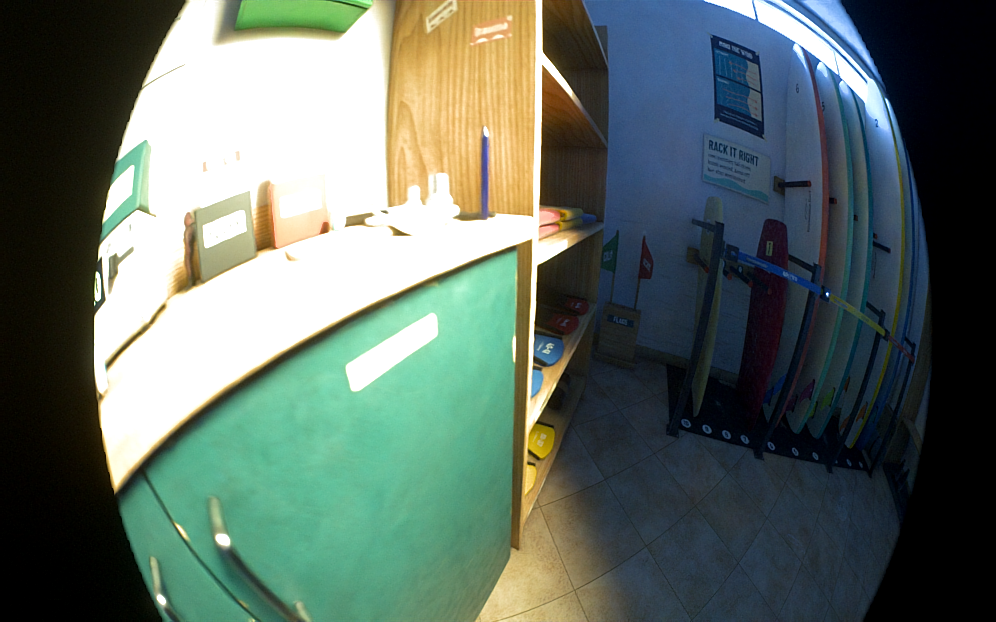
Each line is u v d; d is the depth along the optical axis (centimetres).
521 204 45.0
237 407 9.1
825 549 33.9
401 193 58.1
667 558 71.8
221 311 8.5
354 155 48.8
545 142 110.2
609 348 186.5
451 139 47.3
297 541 12.7
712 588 55.8
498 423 43.8
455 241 24.4
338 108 41.0
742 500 81.6
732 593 50.3
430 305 24.6
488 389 38.4
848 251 48.4
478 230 27.5
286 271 14.6
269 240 34.2
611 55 133.8
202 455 6.3
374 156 54.0
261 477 10.5
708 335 117.0
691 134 127.6
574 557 78.7
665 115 132.4
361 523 19.2
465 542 39.7
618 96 143.4
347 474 17.7
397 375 22.0
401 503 24.2
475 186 48.1
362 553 19.2
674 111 128.1
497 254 34.2
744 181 116.1
